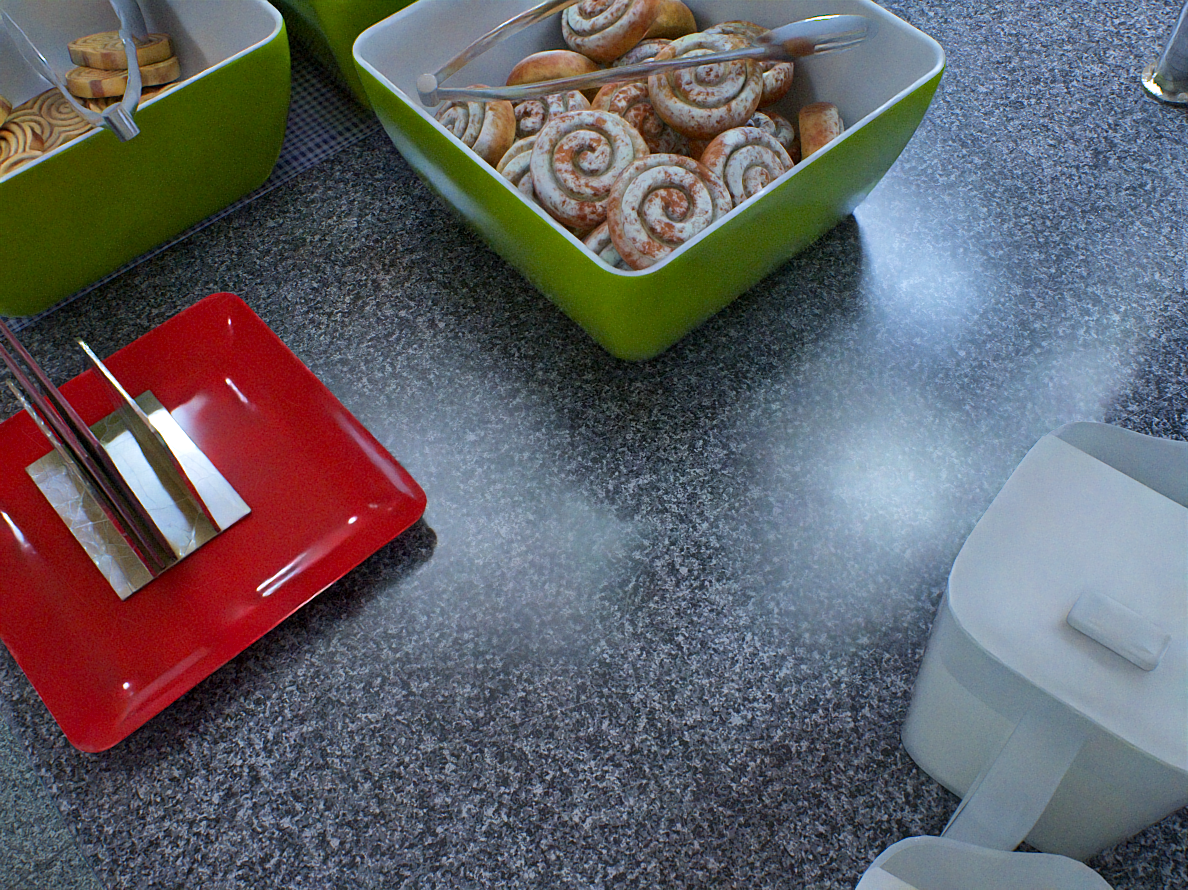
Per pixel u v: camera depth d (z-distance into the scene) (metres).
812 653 0.608
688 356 0.712
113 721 0.588
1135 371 0.696
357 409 0.700
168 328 0.712
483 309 0.737
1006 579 0.457
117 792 0.581
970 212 0.767
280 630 0.625
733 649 0.610
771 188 0.620
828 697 0.595
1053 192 0.774
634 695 0.599
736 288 0.698
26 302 0.721
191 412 0.696
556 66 0.748
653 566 0.637
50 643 0.613
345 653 0.616
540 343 0.721
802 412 0.688
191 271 0.762
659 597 0.627
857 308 0.728
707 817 0.565
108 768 0.587
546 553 0.644
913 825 0.560
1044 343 0.709
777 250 0.692
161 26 0.852
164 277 0.760
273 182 0.801
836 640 0.611
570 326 0.728
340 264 0.761
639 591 0.630
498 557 0.644
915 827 0.559
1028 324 0.717
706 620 0.620
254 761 0.587
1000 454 0.668
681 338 0.710
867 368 0.703
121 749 0.592
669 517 0.653
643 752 0.583
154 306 0.748
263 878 0.556
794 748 0.581
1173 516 0.470
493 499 0.663
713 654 0.609
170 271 0.763
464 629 0.621
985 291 0.732
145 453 0.678
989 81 0.833
